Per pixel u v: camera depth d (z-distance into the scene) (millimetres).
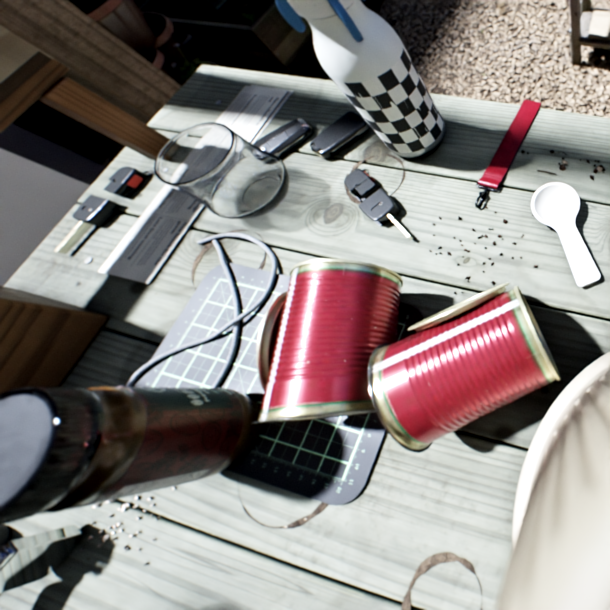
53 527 253
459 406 216
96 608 233
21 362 269
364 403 224
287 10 245
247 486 263
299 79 441
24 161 593
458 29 1648
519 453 269
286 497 259
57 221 659
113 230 358
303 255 341
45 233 652
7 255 622
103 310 322
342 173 379
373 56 269
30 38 362
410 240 344
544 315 312
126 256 342
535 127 397
